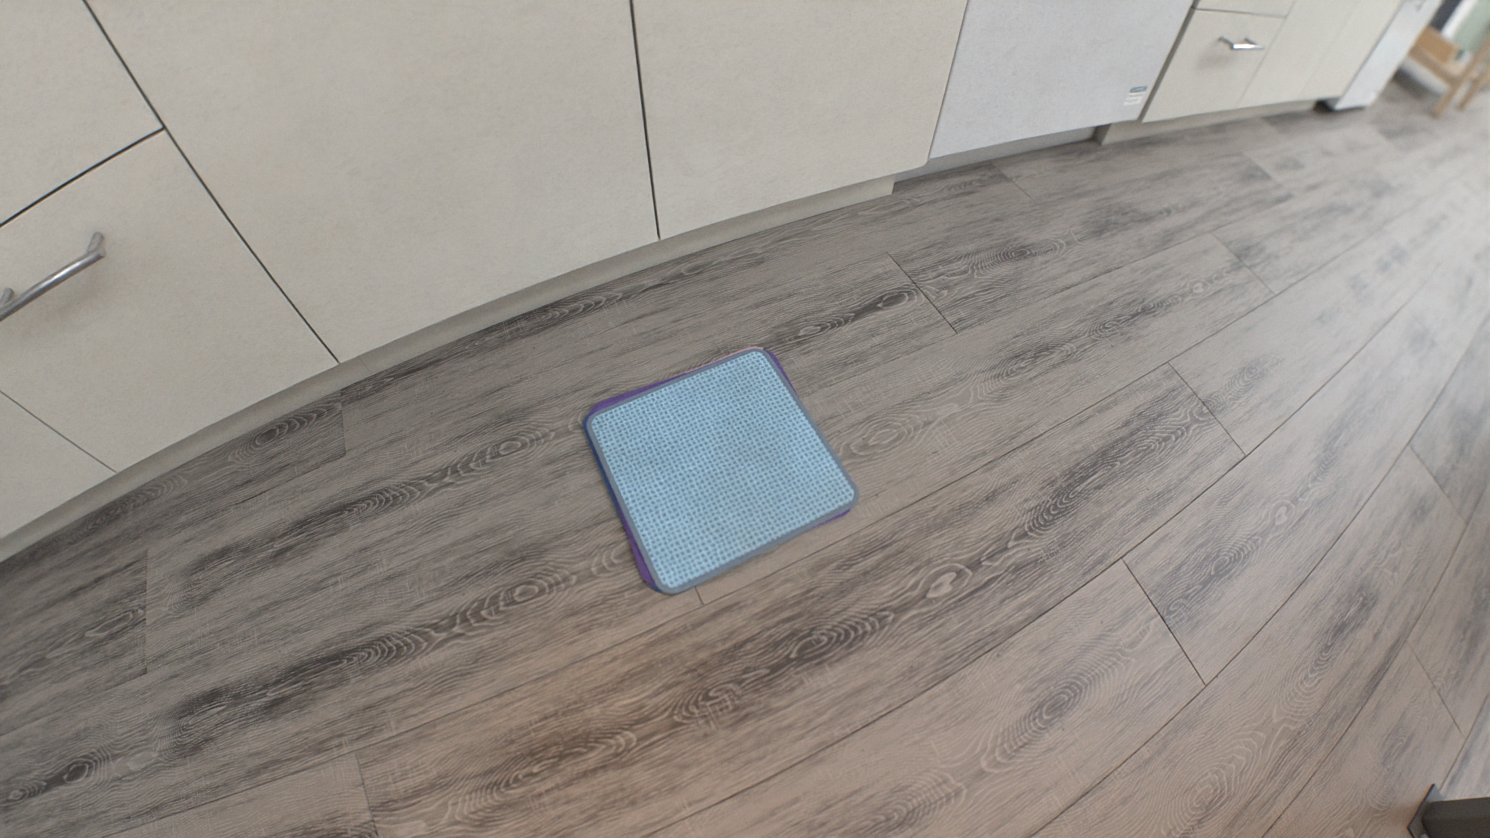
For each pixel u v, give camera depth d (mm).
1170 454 725
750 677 585
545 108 546
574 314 834
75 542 618
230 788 485
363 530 656
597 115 580
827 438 732
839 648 601
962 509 684
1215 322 862
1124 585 631
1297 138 1297
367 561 636
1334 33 1023
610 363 788
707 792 526
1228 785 502
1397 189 1233
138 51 301
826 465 703
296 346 606
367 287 602
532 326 822
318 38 382
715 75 601
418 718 548
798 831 507
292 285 547
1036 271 900
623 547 656
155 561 616
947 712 565
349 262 566
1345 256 1005
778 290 860
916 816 512
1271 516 674
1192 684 566
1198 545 655
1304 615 599
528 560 645
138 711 512
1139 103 971
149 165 370
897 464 715
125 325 457
